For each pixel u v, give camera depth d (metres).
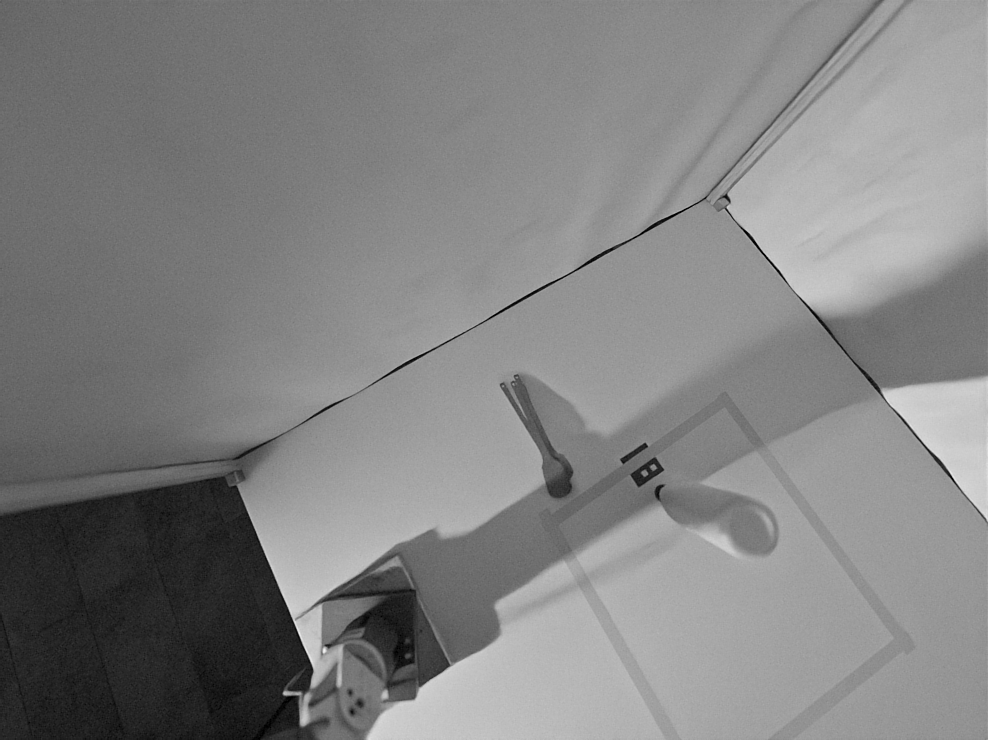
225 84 0.148
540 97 0.249
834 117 0.476
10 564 1.208
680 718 0.506
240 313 0.278
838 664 0.522
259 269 0.252
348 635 0.455
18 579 1.198
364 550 0.550
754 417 0.602
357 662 0.422
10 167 0.137
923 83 0.395
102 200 0.163
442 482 0.574
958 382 0.511
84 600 1.187
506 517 0.563
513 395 0.606
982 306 0.445
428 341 0.578
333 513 0.562
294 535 0.554
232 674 1.143
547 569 0.547
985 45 0.349
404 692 0.483
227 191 0.190
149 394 0.308
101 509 1.249
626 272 0.660
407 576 0.528
